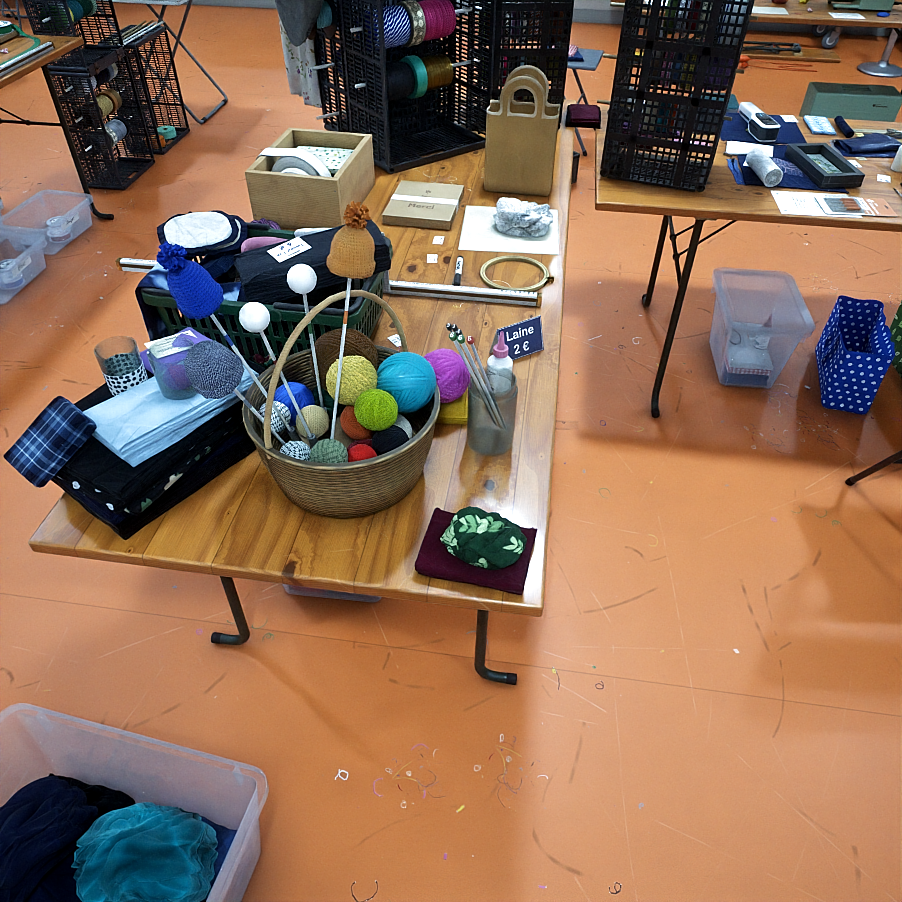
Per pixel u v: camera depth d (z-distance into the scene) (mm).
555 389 1418
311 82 2291
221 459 1243
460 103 2332
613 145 2078
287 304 1326
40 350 2787
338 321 1325
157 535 1144
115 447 1084
